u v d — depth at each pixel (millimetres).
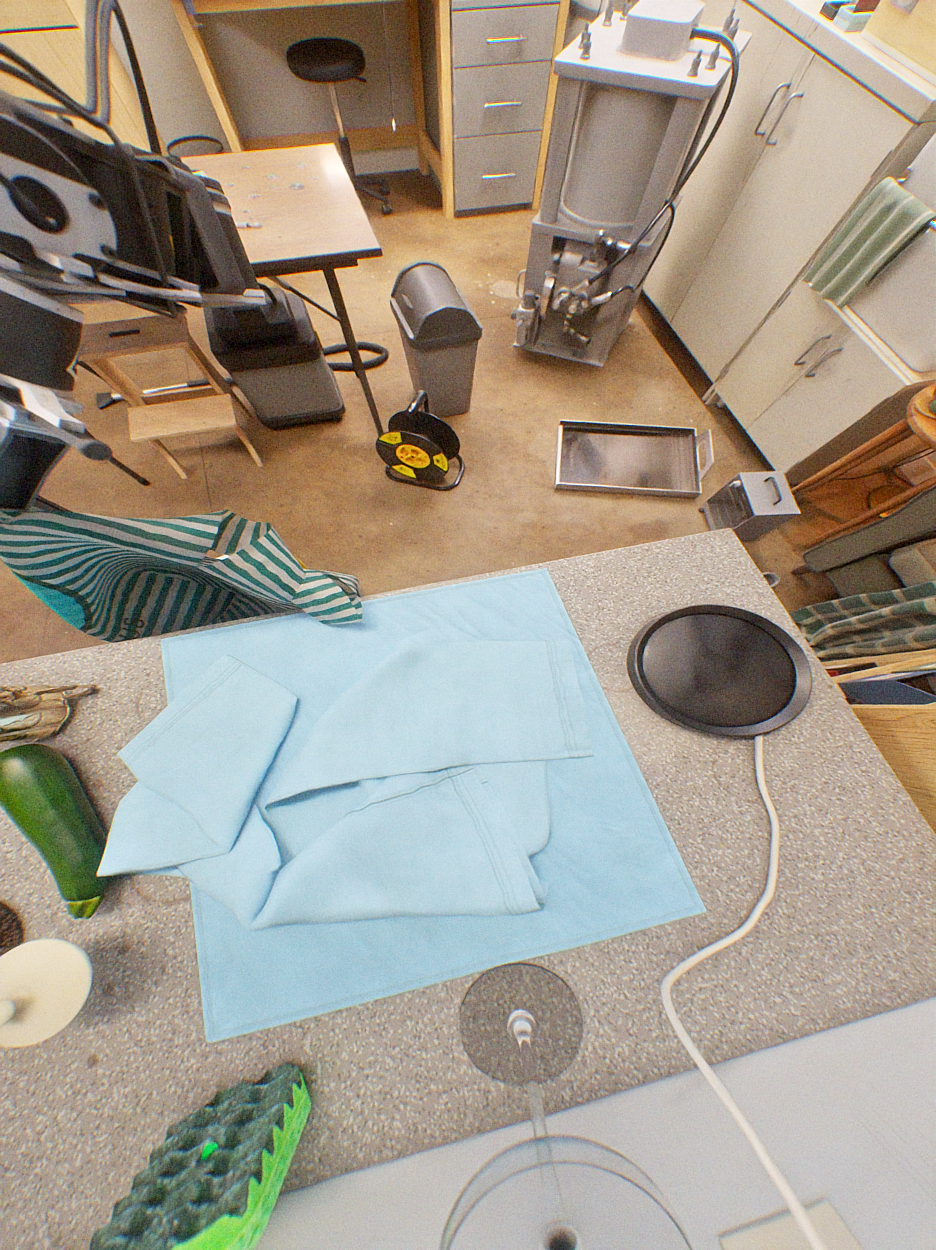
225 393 1442
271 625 437
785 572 1464
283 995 329
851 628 1182
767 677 408
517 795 380
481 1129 304
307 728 400
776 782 389
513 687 414
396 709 401
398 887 334
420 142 2161
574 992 333
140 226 221
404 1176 288
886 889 360
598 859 365
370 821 342
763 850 369
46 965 277
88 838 344
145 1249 218
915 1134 252
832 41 988
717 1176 252
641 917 350
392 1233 258
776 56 1102
